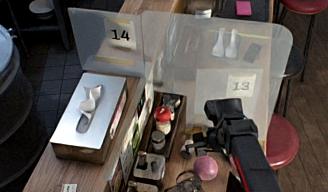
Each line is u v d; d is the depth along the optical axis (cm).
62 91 268.0
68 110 98.3
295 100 259.3
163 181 114.2
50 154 97.1
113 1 347.0
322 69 280.5
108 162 95.2
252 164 69.3
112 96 101.6
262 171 67.6
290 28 315.6
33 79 276.9
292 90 265.9
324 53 293.0
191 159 119.5
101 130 93.6
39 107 257.8
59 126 94.7
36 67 285.9
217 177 114.9
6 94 162.5
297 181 216.1
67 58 292.6
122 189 106.6
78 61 290.1
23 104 177.5
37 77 278.3
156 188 105.4
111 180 94.0
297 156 227.8
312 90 265.7
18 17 293.0
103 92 103.4
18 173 187.8
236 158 74.3
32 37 311.5
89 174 92.9
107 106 99.1
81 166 94.5
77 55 295.0
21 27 284.0
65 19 328.4
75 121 95.7
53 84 273.0
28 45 304.3
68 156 94.7
